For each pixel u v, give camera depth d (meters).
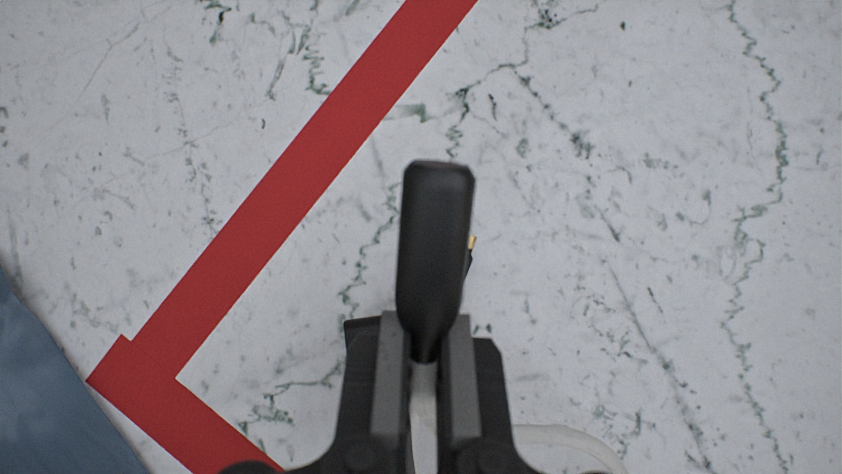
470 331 0.138
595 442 0.232
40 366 0.300
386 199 0.300
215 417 0.297
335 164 0.304
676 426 0.279
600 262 0.289
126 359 0.303
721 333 0.281
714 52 0.294
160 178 0.311
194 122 0.312
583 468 0.281
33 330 0.303
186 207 0.308
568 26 0.301
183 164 0.311
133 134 0.314
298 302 0.299
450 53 0.304
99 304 0.307
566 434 0.221
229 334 0.300
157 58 0.317
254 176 0.307
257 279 0.302
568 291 0.289
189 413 0.298
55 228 0.313
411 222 0.125
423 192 0.122
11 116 0.321
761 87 0.290
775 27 0.292
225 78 0.313
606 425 0.282
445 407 0.120
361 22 0.310
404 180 0.122
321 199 0.303
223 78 0.313
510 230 0.294
